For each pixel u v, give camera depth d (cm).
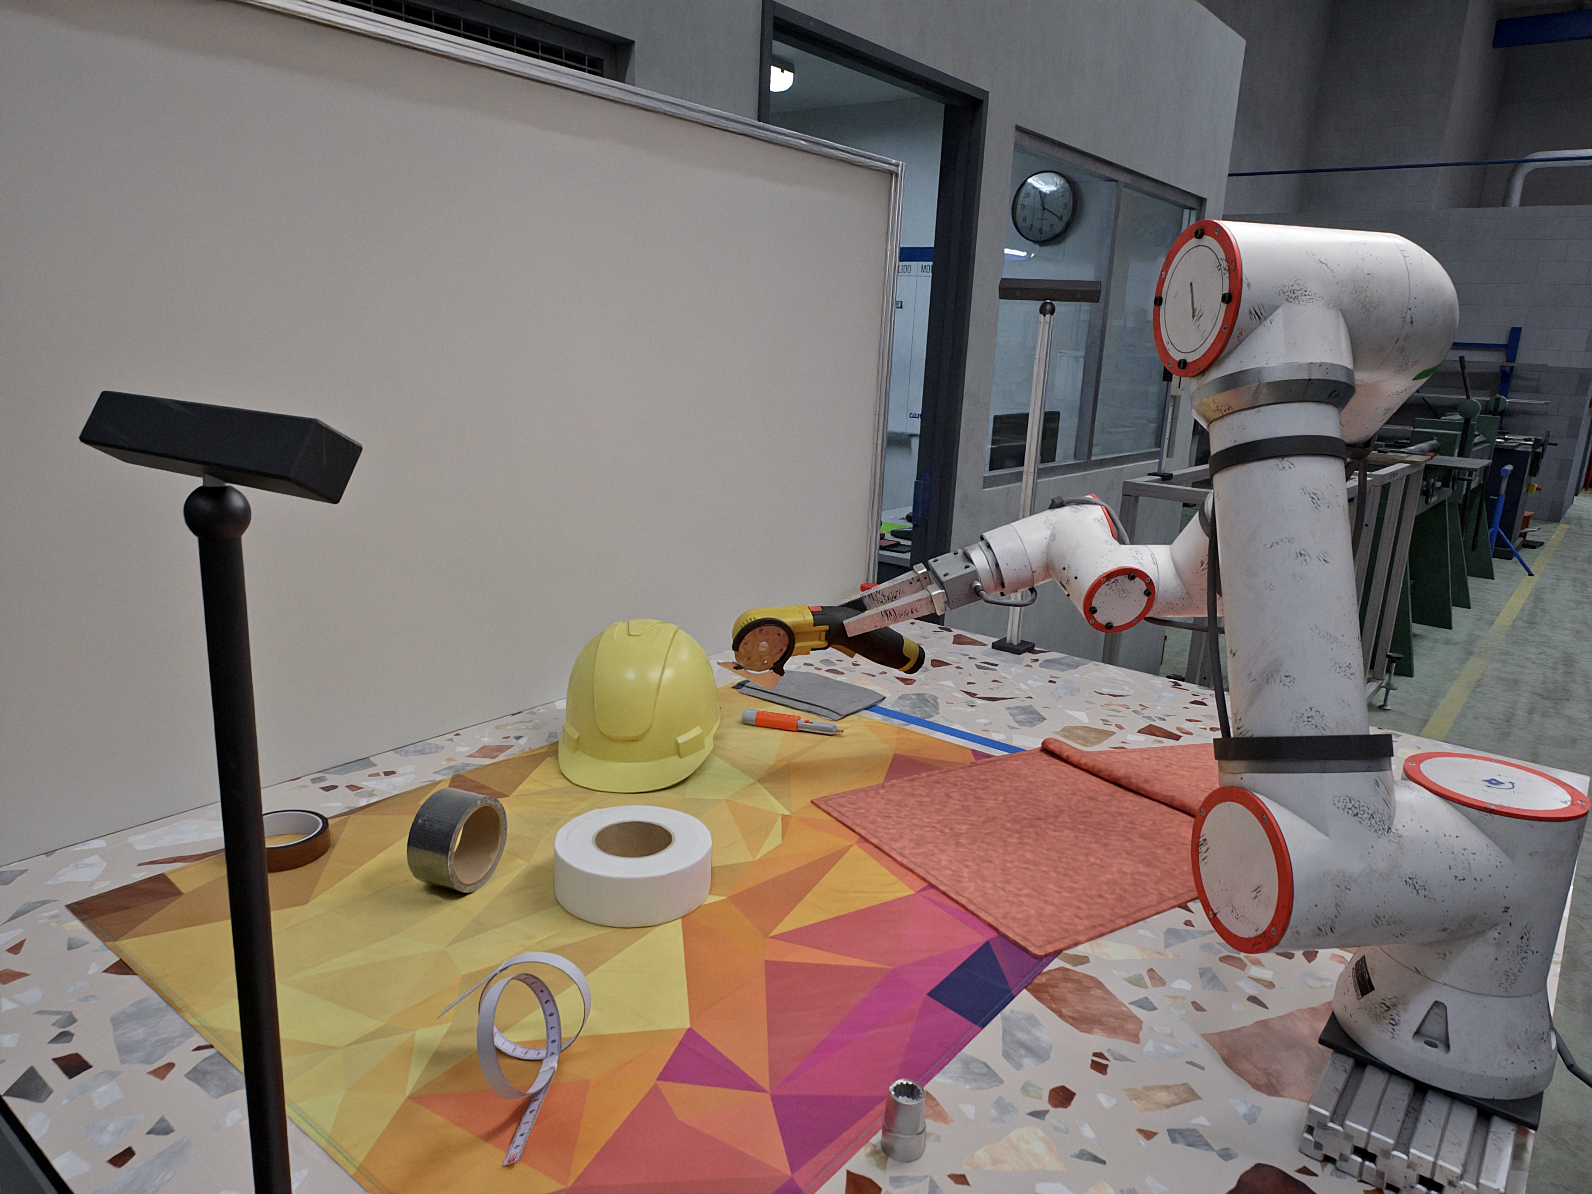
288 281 118.0
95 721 110.9
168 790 118.0
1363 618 507.0
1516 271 1017.5
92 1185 68.8
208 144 109.1
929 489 301.1
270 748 126.4
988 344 299.7
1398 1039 78.9
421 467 135.2
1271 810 73.1
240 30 109.5
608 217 151.2
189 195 108.6
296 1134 73.9
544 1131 75.1
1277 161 1450.5
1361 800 72.4
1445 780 78.4
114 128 102.4
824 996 92.0
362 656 133.7
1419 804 75.3
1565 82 1698.9
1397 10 1465.7
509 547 148.4
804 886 110.1
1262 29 1309.9
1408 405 1090.6
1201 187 404.5
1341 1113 76.1
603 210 150.3
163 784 117.5
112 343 105.7
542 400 148.1
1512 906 74.3
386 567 134.0
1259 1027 90.8
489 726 149.3
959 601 122.7
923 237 501.3
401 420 131.9
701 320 169.6
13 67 95.5
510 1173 71.3
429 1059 81.8
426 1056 82.1
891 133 503.0
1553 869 74.1
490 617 148.0
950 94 265.9
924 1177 72.8
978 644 201.5
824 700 162.3
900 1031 87.8
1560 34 1555.6
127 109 103.0
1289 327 76.7
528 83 137.1
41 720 106.9
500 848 109.2
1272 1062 86.4
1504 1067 76.0
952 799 131.6
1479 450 676.3
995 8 270.6
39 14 96.3
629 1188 70.5
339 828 117.6
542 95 139.0
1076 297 182.1
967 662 189.9
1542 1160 198.4
